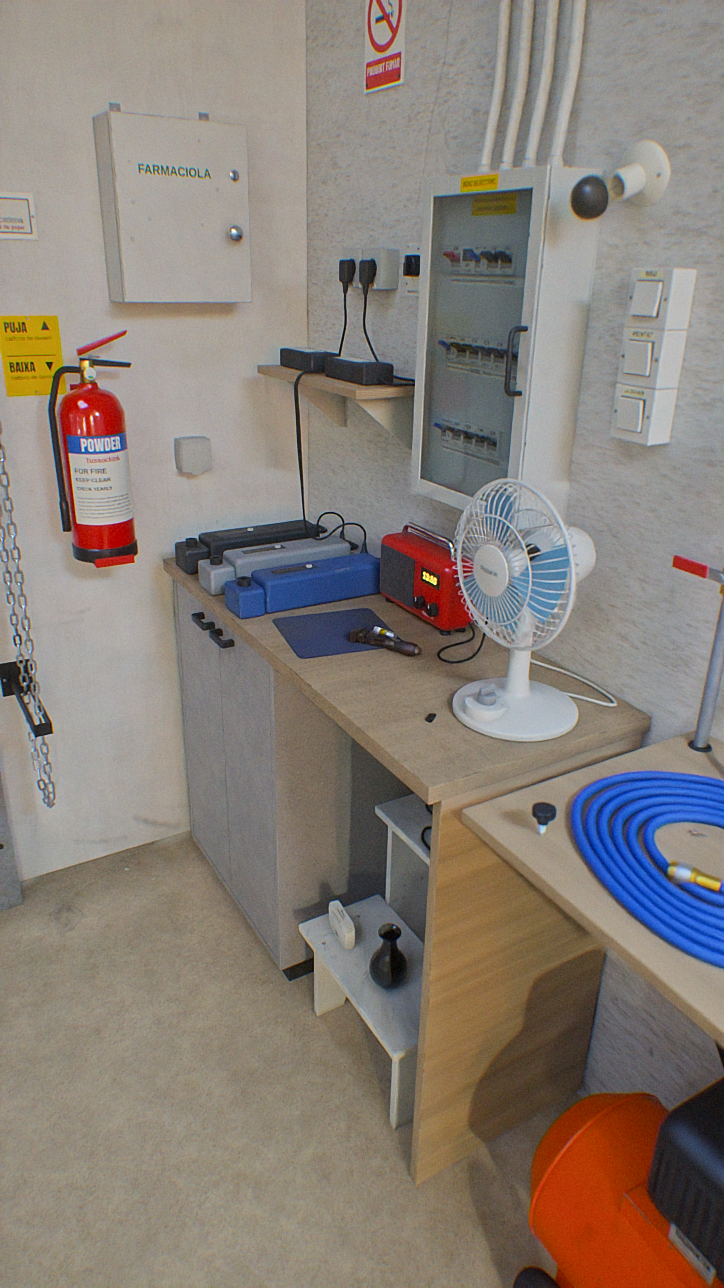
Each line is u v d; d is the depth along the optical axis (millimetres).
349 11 1831
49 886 2388
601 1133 1312
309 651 1672
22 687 2199
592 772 1260
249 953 2174
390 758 1334
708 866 1066
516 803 1182
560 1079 1773
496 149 1533
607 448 1442
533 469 1480
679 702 1412
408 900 2013
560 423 1474
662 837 1119
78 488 1957
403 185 1784
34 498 2053
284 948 2037
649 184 1252
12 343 1907
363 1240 1541
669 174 1241
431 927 1387
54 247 1885
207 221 1904
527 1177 1655
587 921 980
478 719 1401
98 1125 1733
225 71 1932
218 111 1954
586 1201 1262
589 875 1045
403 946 1861
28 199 1824
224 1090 1813
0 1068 1850
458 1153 1673
